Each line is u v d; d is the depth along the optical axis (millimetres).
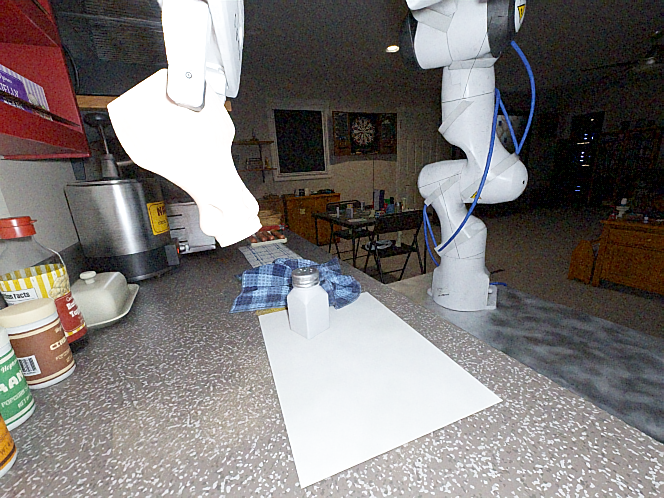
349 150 4586
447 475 222
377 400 295
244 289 595
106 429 282
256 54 3216
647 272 2219
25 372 334
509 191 634
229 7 170
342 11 2446
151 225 672
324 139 4495
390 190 5209
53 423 292
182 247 781
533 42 3343
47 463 250
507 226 5035
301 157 4416
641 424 410
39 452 261
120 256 638
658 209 4033
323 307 417
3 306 406
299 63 3559
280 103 4088
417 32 535
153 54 975
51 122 402
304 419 278
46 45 468
